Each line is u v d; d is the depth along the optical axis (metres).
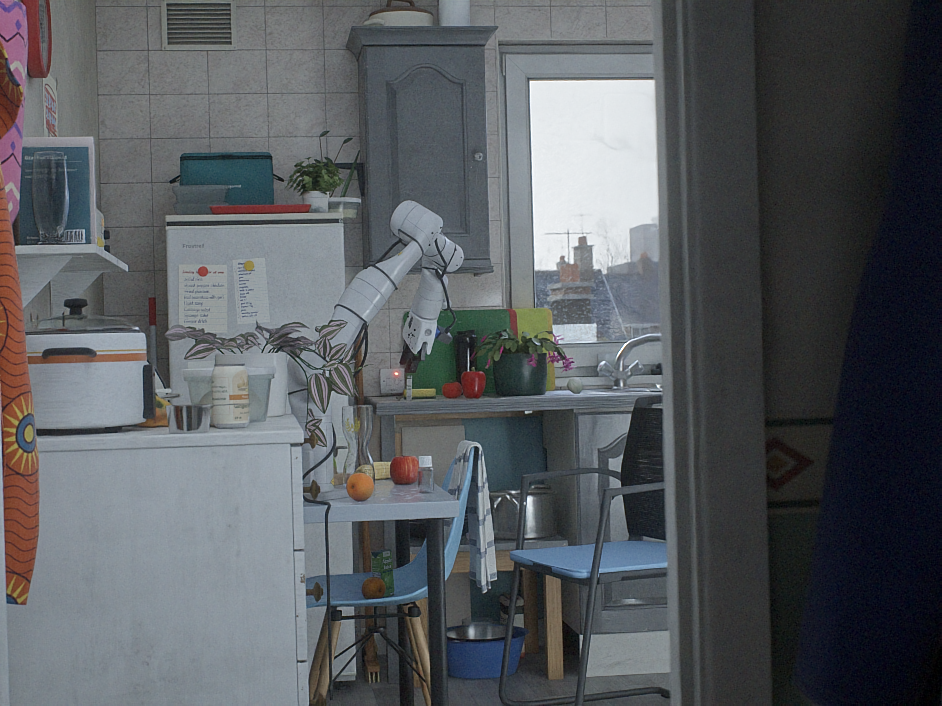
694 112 1.425
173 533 2.724
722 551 1.425
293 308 5.027
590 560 4.532
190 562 2.727
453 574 5.711
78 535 2.703
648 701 4.844
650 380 5.816
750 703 1.426
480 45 5.447
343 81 5.685
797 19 1.445
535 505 5.224
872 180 1.455
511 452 5.773
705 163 1.424
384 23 5.465
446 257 4.025
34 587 2.694
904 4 1.459
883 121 1.456
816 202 1.448
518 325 5.752
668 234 1.453
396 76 5.388
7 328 2.489
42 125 4.059
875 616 1.328
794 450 1.445
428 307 4.139
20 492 2.489
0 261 2.490
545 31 5.779
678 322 1.454
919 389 1.323
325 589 4.264
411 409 5.096
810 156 1.447
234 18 5.623
